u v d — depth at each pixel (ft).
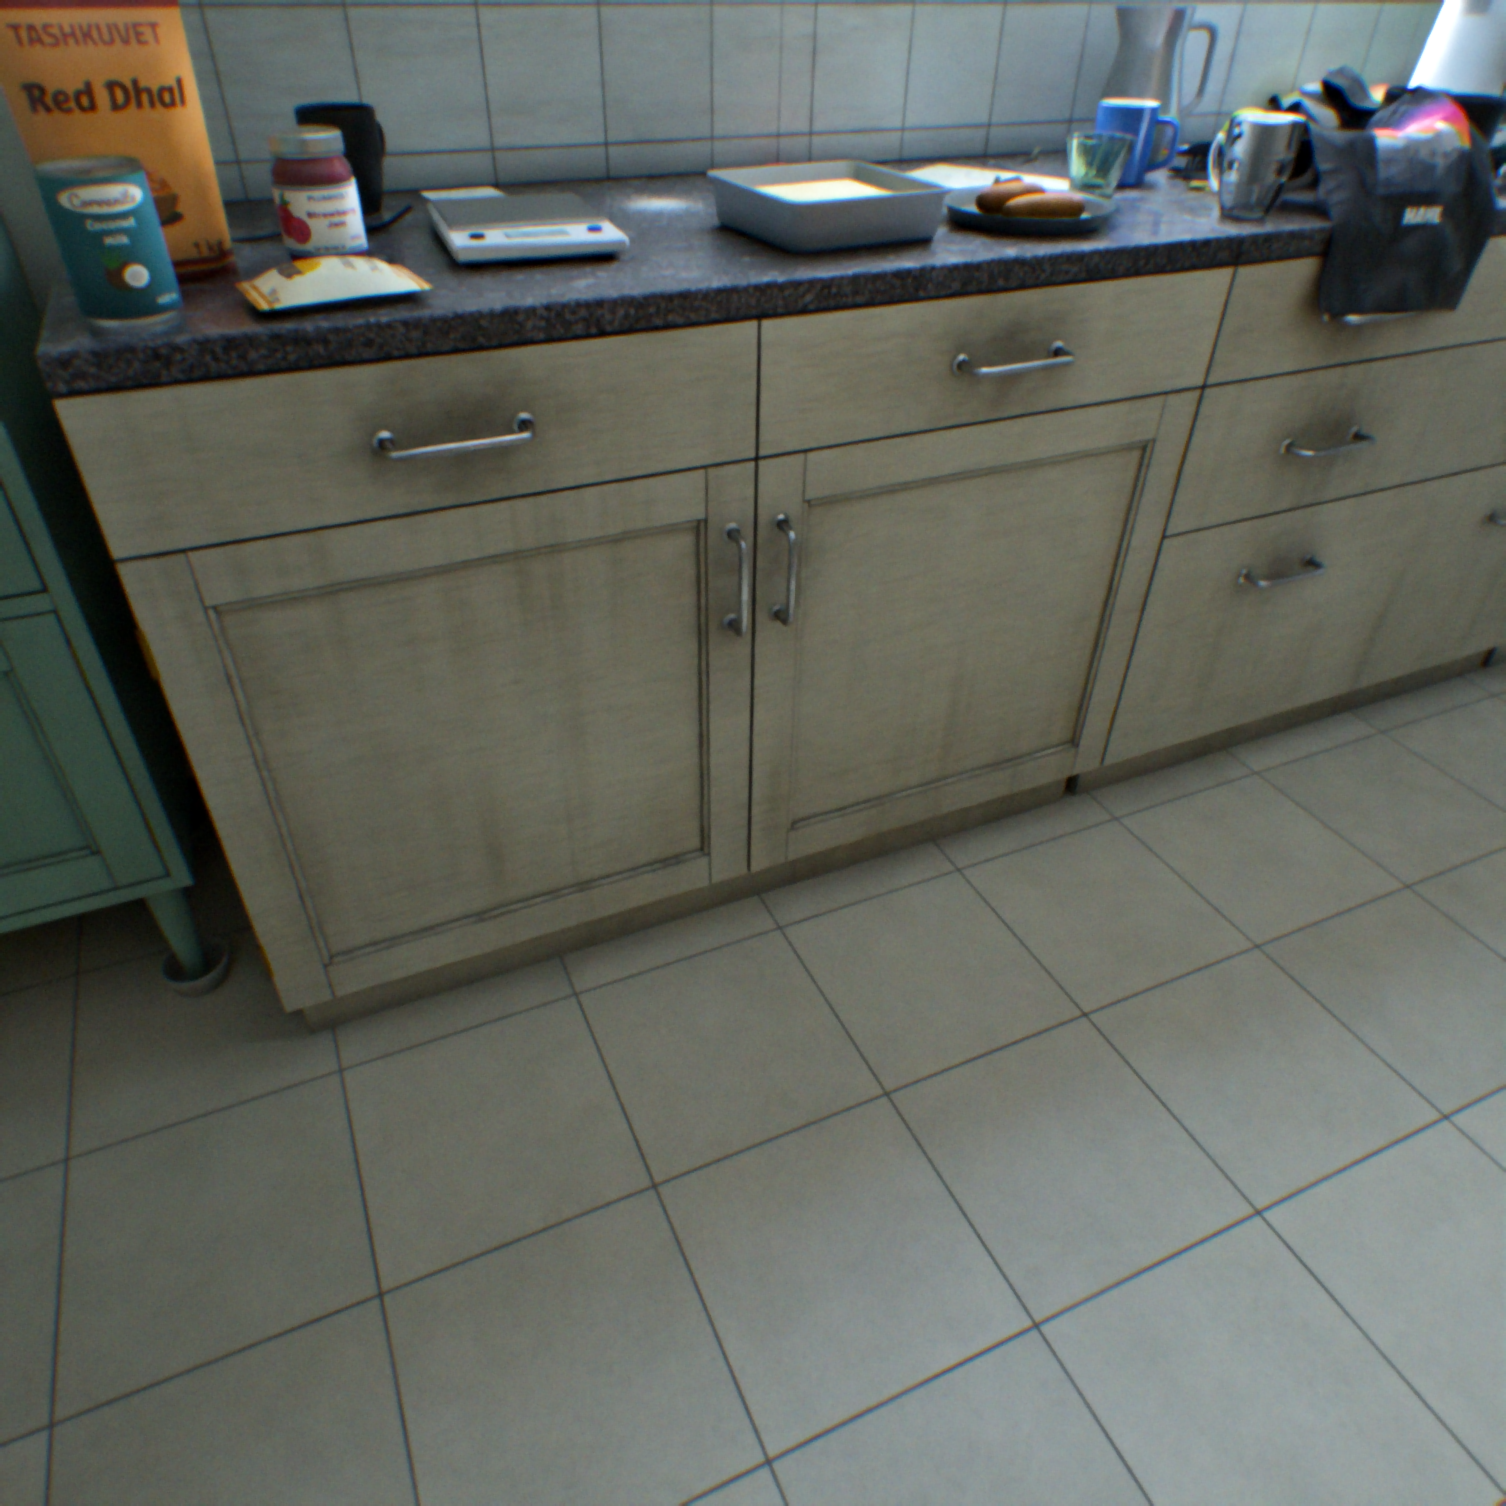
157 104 2.943
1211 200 4.445
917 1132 4.124
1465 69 4.917
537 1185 3.927
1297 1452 3.261
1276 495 4.824
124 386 2.736
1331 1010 4.628
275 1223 3.797
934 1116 4.181
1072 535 4.470
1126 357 4.026
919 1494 3.159
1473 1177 4.004
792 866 5.130
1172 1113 4.207
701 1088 4.269
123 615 4.213
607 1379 3.400
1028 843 5.465
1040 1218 3.851
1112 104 4.525
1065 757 5.271
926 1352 3.478
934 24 4.869
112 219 2.667
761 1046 4.436
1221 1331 3.544
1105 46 5.264
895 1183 3.952
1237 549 4.923
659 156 4.700
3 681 3.529
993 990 4.691
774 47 4.646
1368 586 5.524
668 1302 3.595
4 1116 4.125
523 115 4.397
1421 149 4.123
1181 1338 3.524
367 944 4.131
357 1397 3.348
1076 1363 3.458
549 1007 4.583
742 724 4.262
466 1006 4.581
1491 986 4.748
